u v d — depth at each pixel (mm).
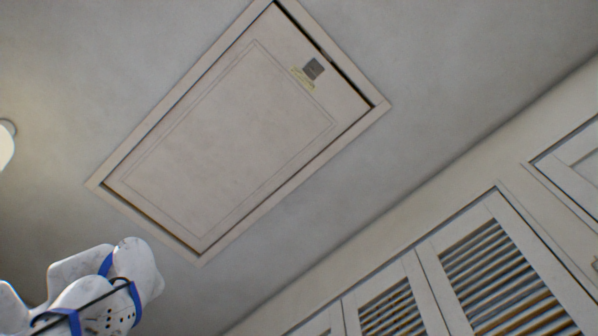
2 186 1930
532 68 1715
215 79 1719
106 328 805
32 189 1939
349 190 1966
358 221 2047
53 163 1880
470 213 1607
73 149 1850
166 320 2333
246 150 1868
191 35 1635
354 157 1888
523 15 1620
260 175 1927
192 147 1858
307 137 1843
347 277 1897
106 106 1762
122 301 852
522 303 1215
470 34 1649
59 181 1922
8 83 1711
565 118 1579
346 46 1663
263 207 1988
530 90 1757
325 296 1922
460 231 1582
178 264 2153
